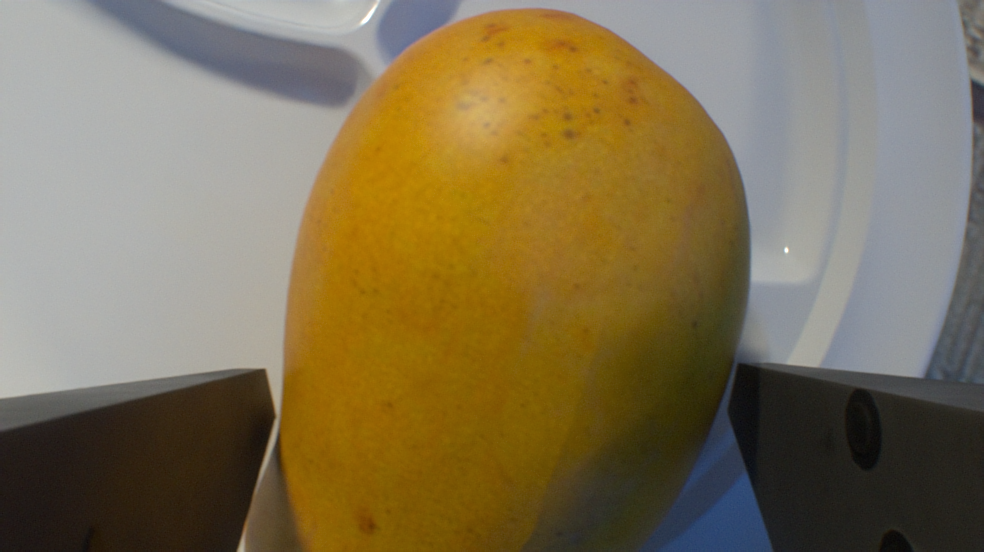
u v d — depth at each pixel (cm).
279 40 16.5
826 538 9.9
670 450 11.5
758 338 16.9
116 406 8.1
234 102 17.2
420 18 17.5
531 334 10.6
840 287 16.8
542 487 11.0
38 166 16.6
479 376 10.8
